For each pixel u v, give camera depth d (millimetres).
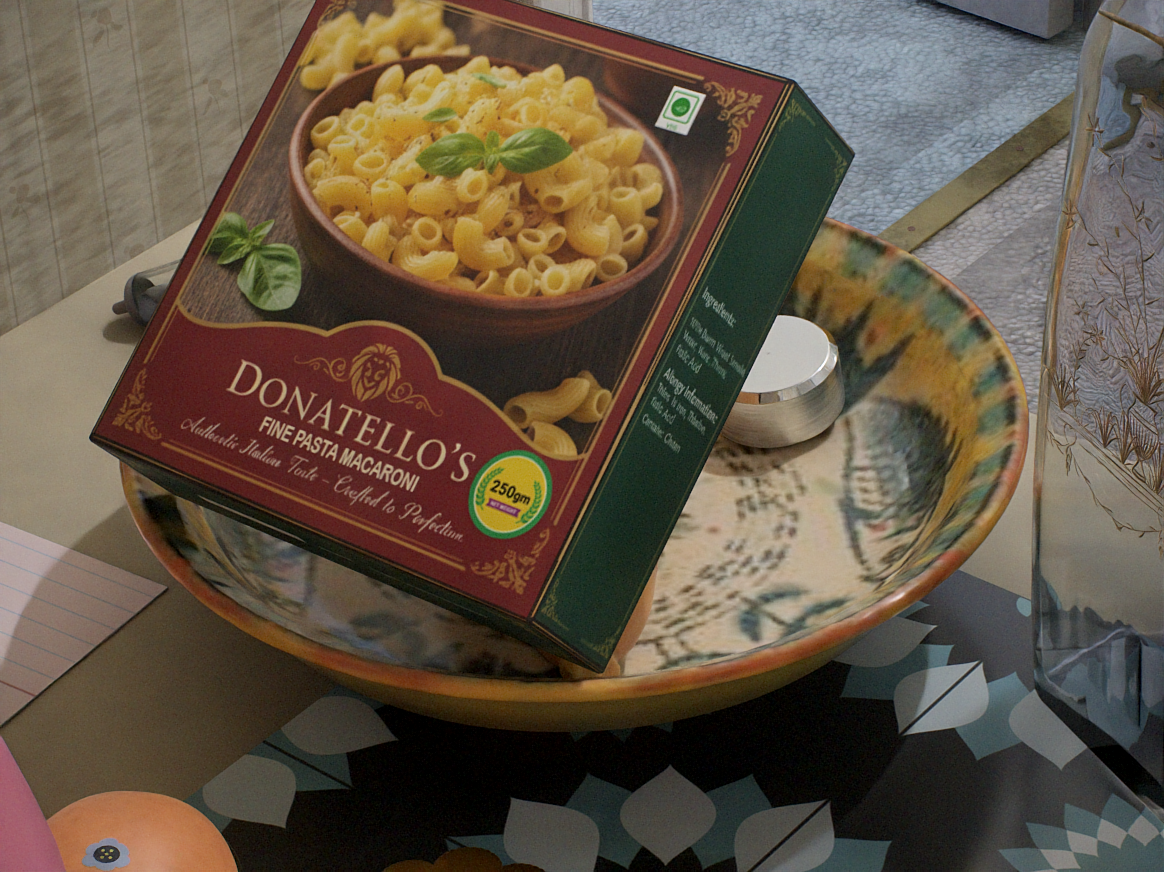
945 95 2515
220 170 1630
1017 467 752
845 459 812
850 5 2648
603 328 685
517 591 671
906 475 797
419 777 751
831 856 723
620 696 693
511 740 761
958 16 2624
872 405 822
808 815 735
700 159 690
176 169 1604
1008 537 824
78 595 818
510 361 692
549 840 731
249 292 731
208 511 779
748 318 701
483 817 738
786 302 849
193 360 731
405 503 691
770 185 691
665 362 679
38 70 1505
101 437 734
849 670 777
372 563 699
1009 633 787
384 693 726
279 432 713
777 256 703
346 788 749
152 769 762
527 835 733
